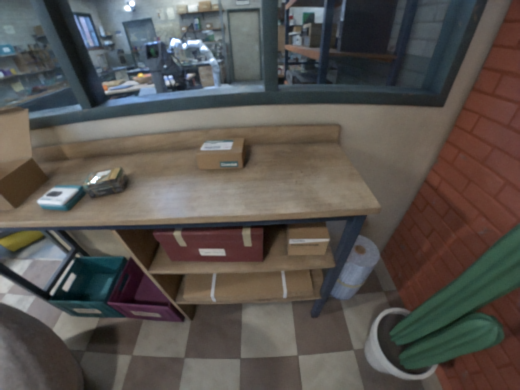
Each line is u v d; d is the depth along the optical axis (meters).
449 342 0.495
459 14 0.532
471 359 0.661
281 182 0.589
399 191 0.989
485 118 0.617
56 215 0.509
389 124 0.752
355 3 0.857
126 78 5.708
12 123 0.583
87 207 0.532
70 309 1.003
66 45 0.536
